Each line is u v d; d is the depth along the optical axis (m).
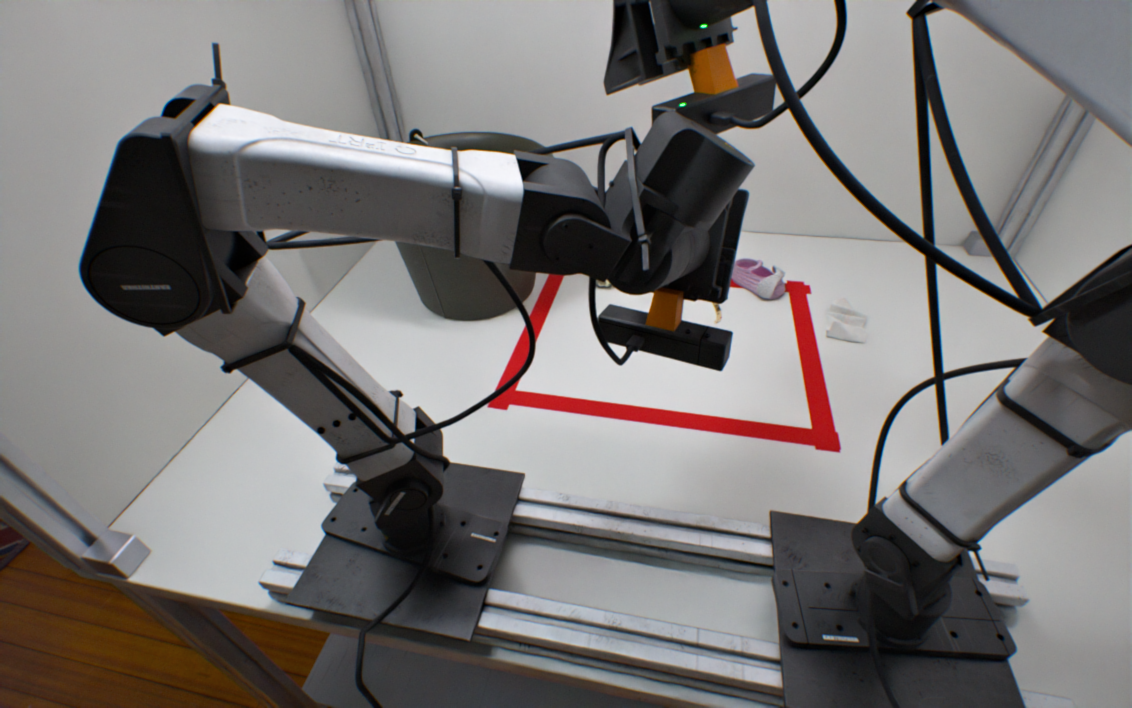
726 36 0.437
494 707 1.042
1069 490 0.662
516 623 0.524
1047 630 0.543
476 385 0.834
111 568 0.600
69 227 0.587
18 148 0.535
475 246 0.353
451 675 1.087
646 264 0.345
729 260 0.482
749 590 0.582
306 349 0.394
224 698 1.279
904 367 0.834
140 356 0.682
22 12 0.526
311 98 0.934
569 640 0.511
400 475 0.481
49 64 0.552
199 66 0.718
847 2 0.877
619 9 0.431
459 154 0.349
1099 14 0.229
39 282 0.565
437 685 1.074
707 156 0.346
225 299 0.328
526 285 0.971
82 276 0.304
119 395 0.662
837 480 0.684
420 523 0.544
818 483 0.681
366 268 1.102
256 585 0.604
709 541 0.583
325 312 0.991
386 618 0.526
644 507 0.617
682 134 0.340
